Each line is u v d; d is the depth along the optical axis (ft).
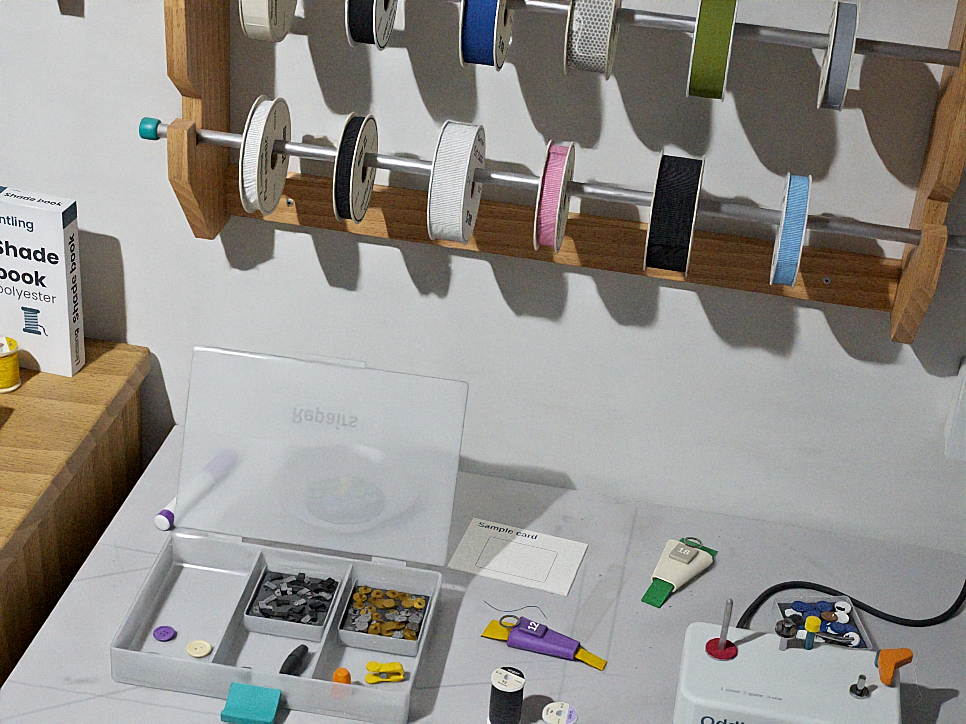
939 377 4.918
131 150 5.043
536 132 4.778
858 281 4.761
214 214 4.918
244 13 4.318
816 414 5.052
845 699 4.240
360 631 4.546
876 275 4.743
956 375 4.905
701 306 4.948
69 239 4.938
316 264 5.117
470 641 4.627
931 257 4.339
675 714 4.289
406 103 4.808
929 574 5.048
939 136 4.328
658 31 4.571
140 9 4.818
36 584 4.781
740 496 5.241
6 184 5.180
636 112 4.694
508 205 4.879
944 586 5.002
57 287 4.988
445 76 4.746
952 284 4.770
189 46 4.466
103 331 5.378
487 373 5.193
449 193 4.439
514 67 4.696
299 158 4.954
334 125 4.882
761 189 4.737
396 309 5.142
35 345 5.112
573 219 4.831
